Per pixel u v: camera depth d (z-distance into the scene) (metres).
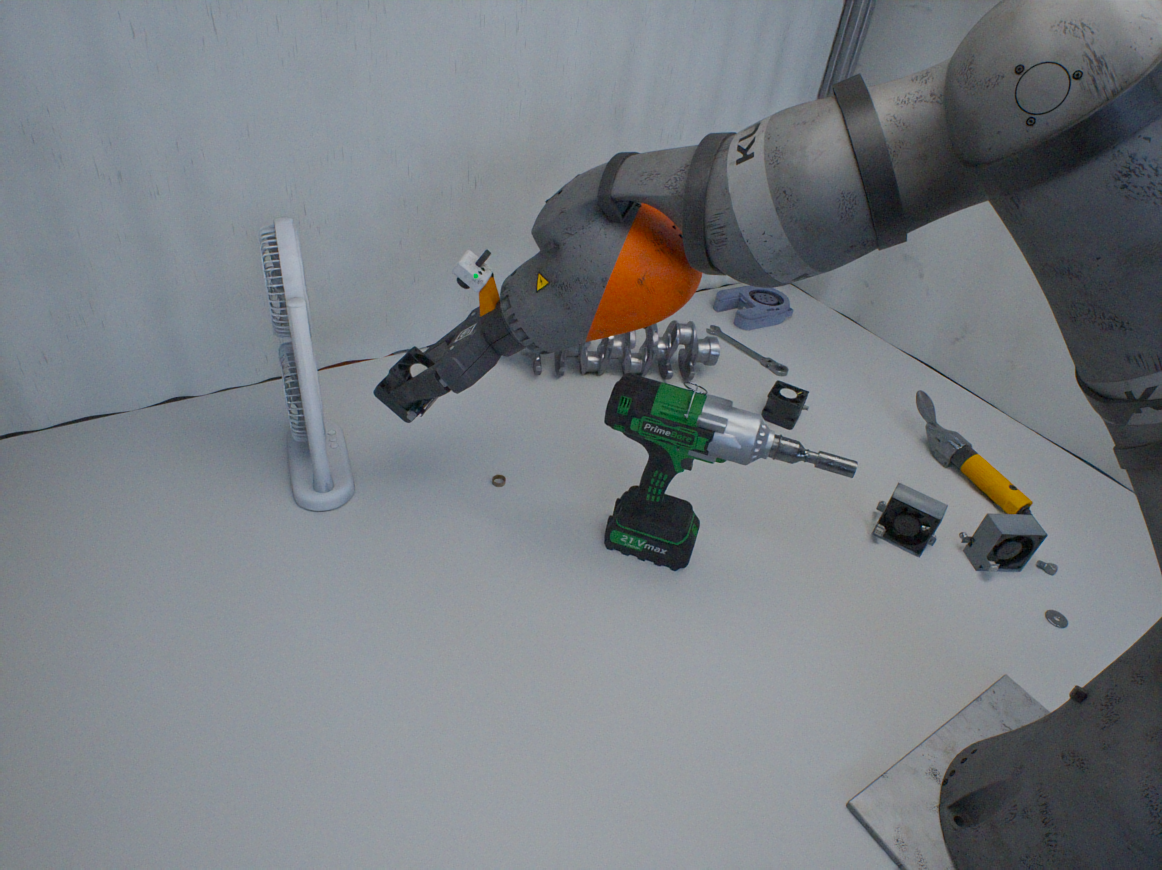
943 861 0.658
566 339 0.726
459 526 0.950
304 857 0.610
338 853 0.616
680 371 1.323
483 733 0.722
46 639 0.743
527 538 0.947
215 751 0.673
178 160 0.907
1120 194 0.368
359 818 0.642
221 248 0.998
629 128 1.269
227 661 0.751
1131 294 0.399
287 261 0.776
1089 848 0.555
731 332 1.483
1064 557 1.041
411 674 0.766
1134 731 0.545
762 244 0.546
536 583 0.888
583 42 1.118
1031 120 0.371
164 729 0.684
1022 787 0.616
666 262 0.655
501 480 1.033
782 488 1.093
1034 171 0.381
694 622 0.868
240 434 1.046
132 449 0.993
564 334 0.718
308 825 0.631
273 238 0.823
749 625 0.874
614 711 0.759
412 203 1.123
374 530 0.926
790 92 1.422
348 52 0.942
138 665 0.734
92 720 0.681
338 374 1.197
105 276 0.936
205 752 0.671
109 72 0.812
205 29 0.842
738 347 1.426
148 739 0.674
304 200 1.029
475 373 0.754
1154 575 1.031
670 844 0.656
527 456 1.083
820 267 0.557
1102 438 1.223
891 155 0.504
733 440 0.791
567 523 0.979
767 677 0.816
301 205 1.029
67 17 0.765
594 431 1.154
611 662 0.808
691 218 0.566
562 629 0.837
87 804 0.620
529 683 0.775
